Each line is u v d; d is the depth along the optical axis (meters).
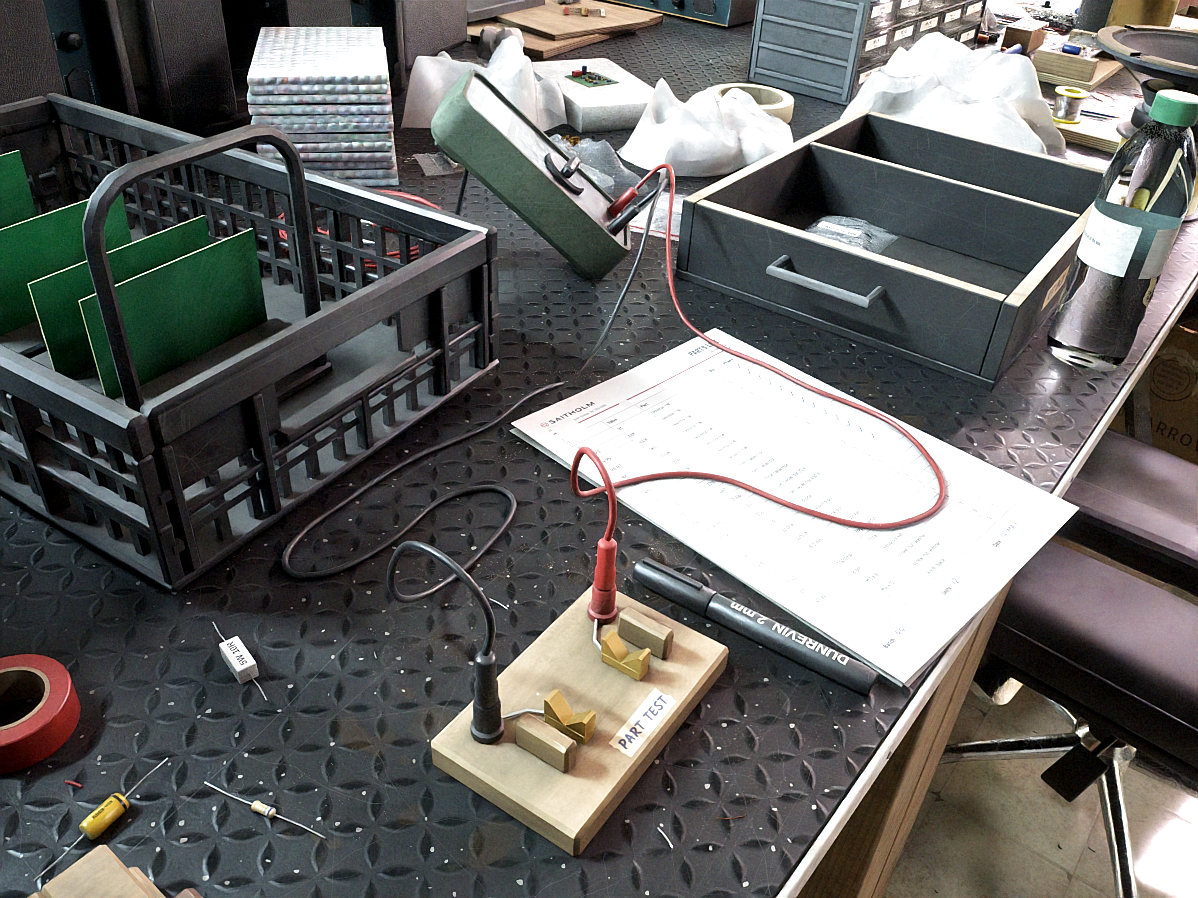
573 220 0.788
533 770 0.419
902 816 0.941
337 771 0.431
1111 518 0.883
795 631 0.499
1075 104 1.242
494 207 0.955
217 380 0.474
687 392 0.698
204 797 0.416
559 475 0.614
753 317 0.800
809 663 0.489
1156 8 1.587
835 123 1.006
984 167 0.996
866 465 0.639
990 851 1.369
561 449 0.630
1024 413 0.705
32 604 0.500
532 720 0.421
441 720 0.457
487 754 0.424
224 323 0.633
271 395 0.520
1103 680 1.048
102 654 0.476
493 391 0.688
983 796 1.443
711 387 0.705
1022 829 1.400
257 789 0.421
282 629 0.497
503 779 0.414
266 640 0.490
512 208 0.786
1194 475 1.330
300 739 0.444
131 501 0.491
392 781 0.429
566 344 0.747
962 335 0.721
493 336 0.675
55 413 0.469
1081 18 1.729
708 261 0.824
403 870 0.395
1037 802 1.439
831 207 0.965
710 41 1.553
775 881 0.401
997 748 1.358
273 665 0.478
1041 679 1.091
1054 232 0.851
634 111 1.160
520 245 0.887
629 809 0.424
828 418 0.681
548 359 0.727
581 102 1.148
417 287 0.583
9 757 0.414
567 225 0.791
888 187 0.922
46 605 0.500
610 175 1.043
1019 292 0.705
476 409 0.668
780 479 0.621
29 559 0.526
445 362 0.636
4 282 0.619
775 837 0.417
